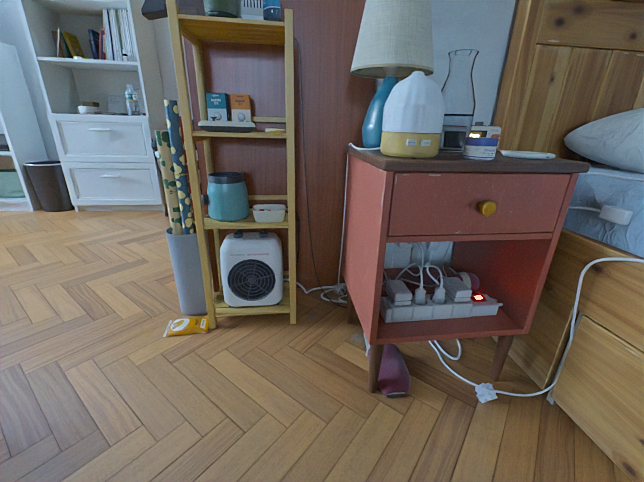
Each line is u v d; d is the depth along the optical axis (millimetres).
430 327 724
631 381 556
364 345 930
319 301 1151
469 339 970
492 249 835
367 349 872
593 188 649
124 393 744
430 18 653
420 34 636
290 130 800
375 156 587
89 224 1892
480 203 586
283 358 869
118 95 2183
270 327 998
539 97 856
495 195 591
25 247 1540
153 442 634
